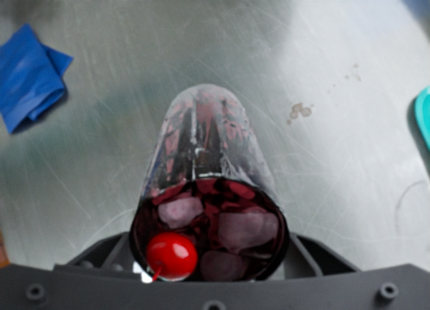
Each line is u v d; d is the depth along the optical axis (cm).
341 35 35.6
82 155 34.1
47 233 32.3
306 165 32.3
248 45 35.9
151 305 6.0
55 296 5.9
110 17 38.3
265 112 33.9
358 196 31.1
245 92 34.5
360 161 31.9
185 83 35.3
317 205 31.2
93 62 36.9
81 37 38.0
